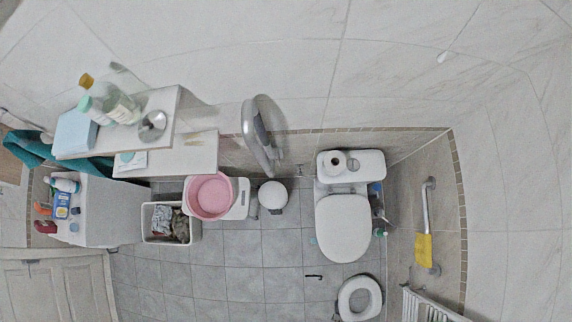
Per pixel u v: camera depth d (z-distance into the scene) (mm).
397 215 1578
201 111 701
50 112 500
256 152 648
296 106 714
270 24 373
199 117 742
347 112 767
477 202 728
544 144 381
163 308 1656
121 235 1401
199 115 728
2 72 213
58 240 1136
